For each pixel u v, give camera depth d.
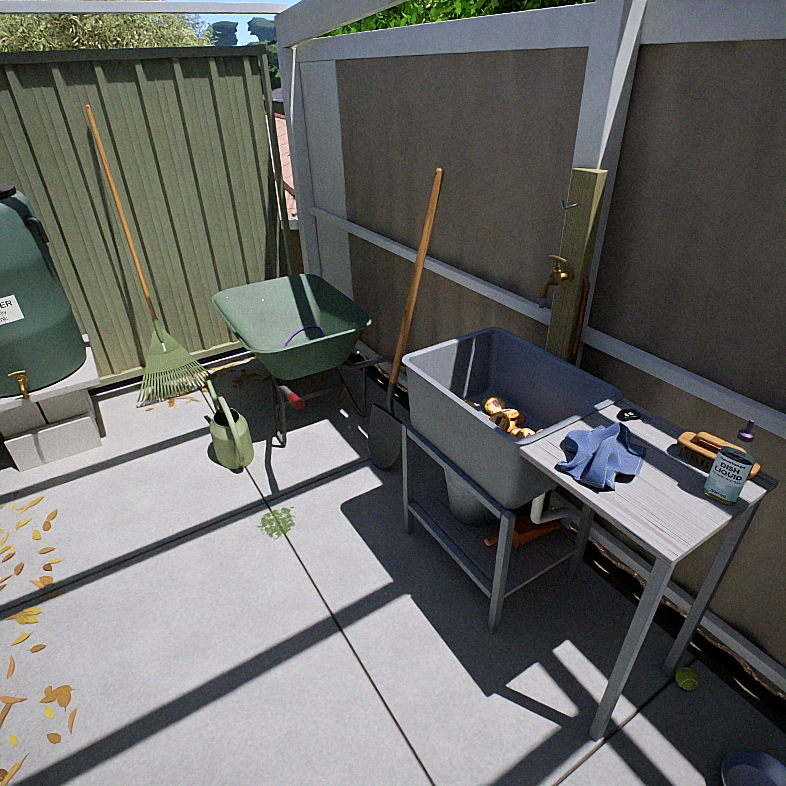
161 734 1.533
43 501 2.395
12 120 2.435
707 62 1.186
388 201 2.564
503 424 1.753
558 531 1.914
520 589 1.928
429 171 2.209
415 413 1.786
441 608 1.871
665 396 1.544
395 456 2.429
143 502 2.373
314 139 3.002
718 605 1.607
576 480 1.213
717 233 1.274
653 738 1.485
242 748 1.497
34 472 2.572
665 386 1.533
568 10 1.414
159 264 3.085
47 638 1.806
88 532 2.225
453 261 2.262
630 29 1.247
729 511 1.119
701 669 1.650
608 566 1.995
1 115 2.405
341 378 2.898
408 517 2.110
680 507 1.134
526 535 1.829
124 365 3.241
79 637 1.807
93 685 1.662
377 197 2.607
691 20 1.166
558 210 1.687
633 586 1.912
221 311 2.715
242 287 2.998
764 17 1.050
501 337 1.884
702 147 1.259
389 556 2.076
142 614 1.880
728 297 1.318
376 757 1.468
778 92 1.086
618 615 1.824
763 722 1.509
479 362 1.926
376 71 2.295
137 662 1.726
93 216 2.793
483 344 1.897
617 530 1.887
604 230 1.537
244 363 3.466
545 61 1.557
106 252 2.905
